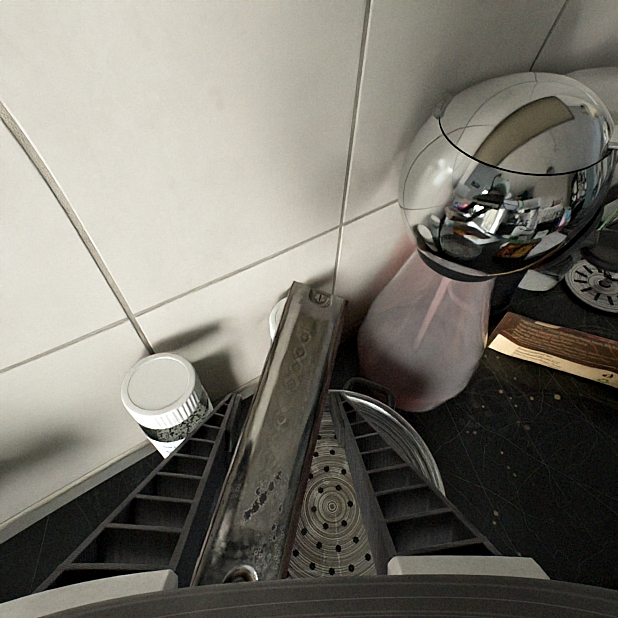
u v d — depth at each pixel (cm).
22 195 16.7
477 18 24.0
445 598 5.8
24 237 17.9
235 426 15.1
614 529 34.6
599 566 33.2
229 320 30.2
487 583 6.1
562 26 29.0
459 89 27.0
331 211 28.1
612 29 32.7
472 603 5.8
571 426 39.2
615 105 27.7
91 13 14.4
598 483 36.5
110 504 33.9
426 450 27.0
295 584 5.9
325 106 21.8
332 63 20.3
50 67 14.7
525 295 48.3
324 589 5.9
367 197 29.3
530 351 40.8
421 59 23.4
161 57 16.1
